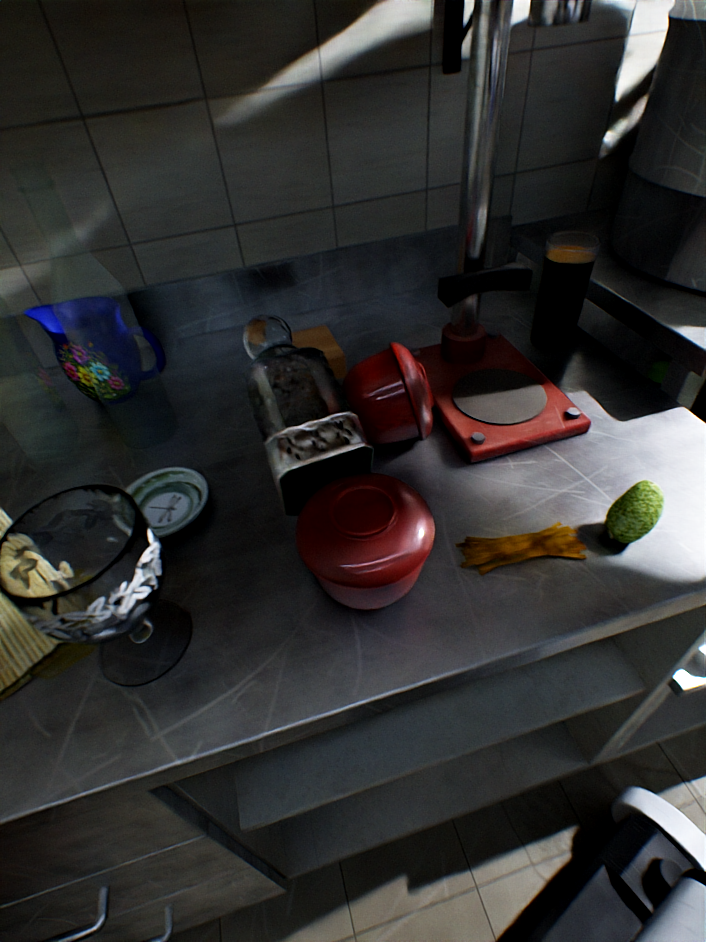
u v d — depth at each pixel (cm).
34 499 55.8
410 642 39.9
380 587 35.9
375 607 39.5
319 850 93.1
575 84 71.7
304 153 68.2
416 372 50.0
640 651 73.8
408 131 69.9
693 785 104.8
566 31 67.1
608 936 76.4
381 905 95.5
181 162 65.0
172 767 35.0
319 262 77.4
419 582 43.8
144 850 50.6
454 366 64.1
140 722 37.3
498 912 93.4
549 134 75.3
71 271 70.0
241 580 45.6
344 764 70.4
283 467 42.1
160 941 67.8
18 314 70.7
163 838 49.7
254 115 63.9
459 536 47.0
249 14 57.4
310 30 59.8
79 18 54.0
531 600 41.6
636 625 41.7
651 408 57.6
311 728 37.2
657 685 71.9
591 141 77.8
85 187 64.0
